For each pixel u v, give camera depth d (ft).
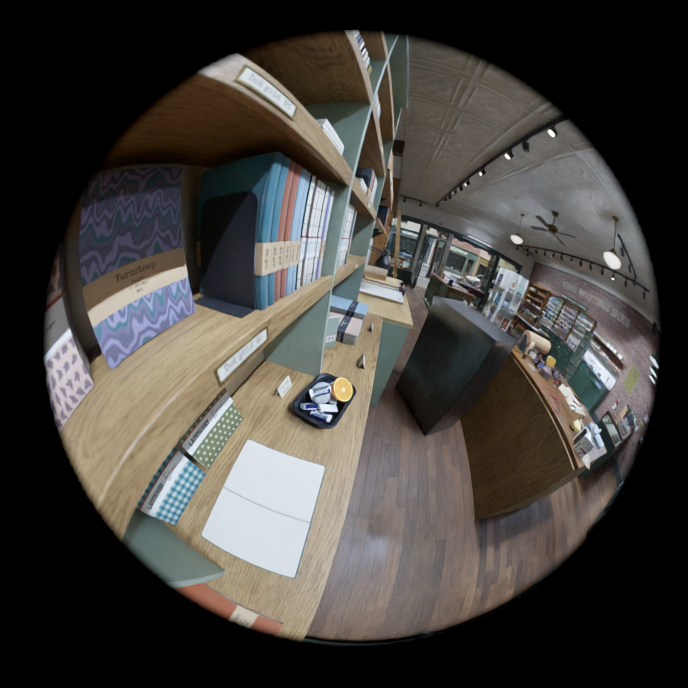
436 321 4.592
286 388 1.778
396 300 4.826
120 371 0.264
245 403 1.527
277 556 0.514
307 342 1.830
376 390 5.047
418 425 5.033
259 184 0.488
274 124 0.290
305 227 0.887
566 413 1.892
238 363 0.552
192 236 0.716
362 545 2.067
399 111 1.544
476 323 3.479
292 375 1.997
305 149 0.523
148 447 0.188
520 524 1.732
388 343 4.230
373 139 1.242
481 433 4.003
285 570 0.432
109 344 0.233
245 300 0.750
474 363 3.391
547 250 10.522
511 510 2.162
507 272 5.558
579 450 0.993
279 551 0.553
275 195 0.556
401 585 1.137
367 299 4.686
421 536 2.222
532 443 2.156
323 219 1.084
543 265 14.991
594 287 6.585
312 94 0.500
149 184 0.206
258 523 0.688
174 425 0.286
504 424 3.265
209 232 0.607
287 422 1.489
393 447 4.300
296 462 1.163
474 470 3.529
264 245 0.622
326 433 1.486
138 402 0.241
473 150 4.325
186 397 0.333
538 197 4.598
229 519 0.629
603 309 5.536
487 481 2.849
